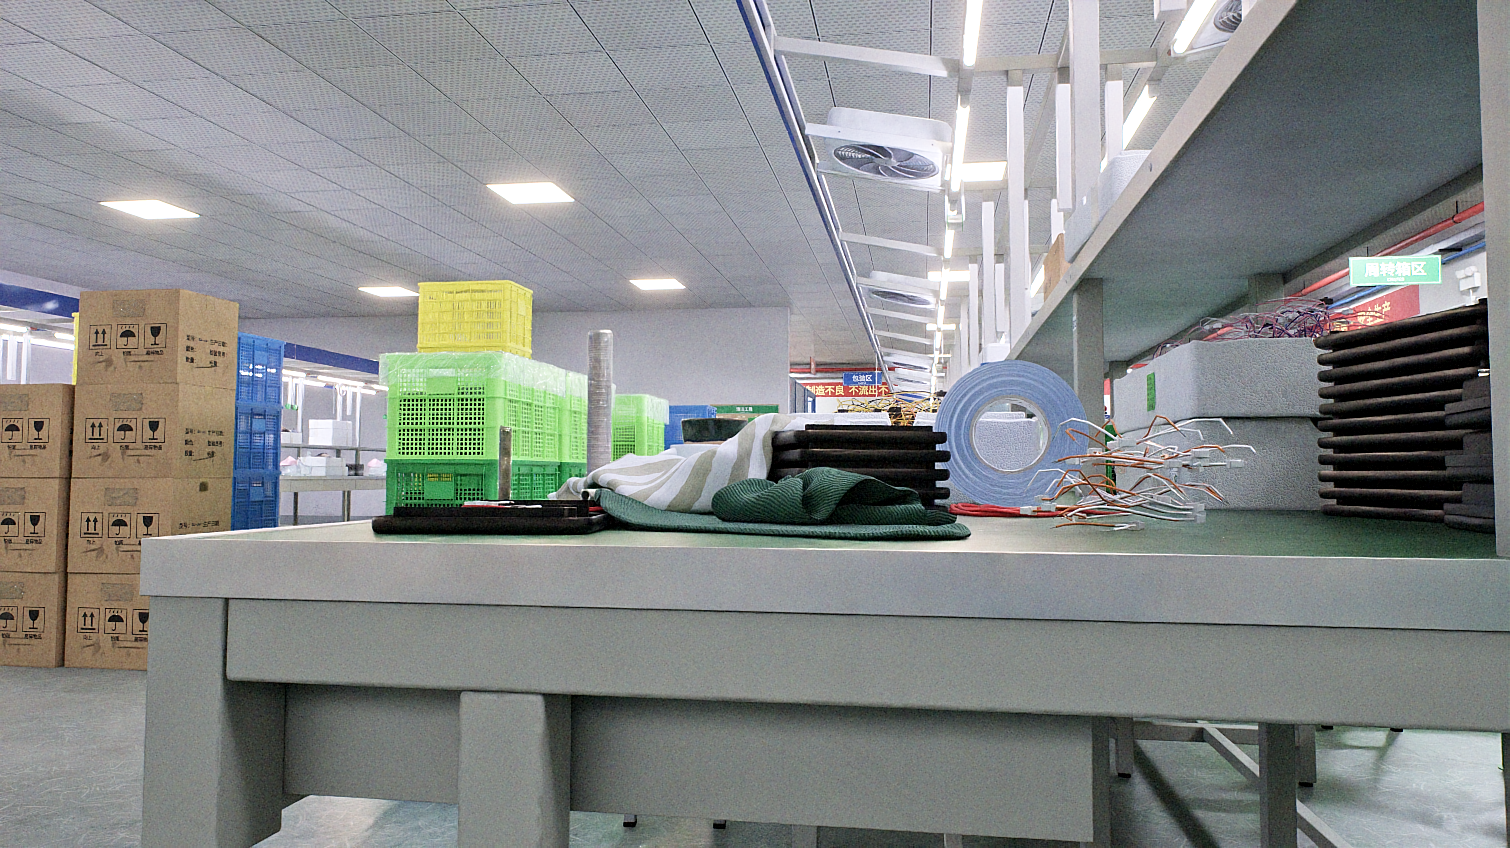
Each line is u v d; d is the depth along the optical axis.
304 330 15.748
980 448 1.080
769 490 0.603
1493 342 0.429
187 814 0.478
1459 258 9.383
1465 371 0.699
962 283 12.729
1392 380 0.772
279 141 7.378
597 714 0.501
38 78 6.214
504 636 0.457
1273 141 0.937
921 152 3.601
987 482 0.966
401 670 0.464
